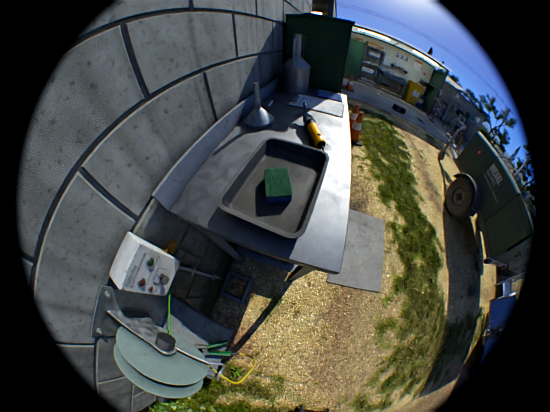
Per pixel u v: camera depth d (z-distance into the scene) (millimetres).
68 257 99
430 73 2524
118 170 220
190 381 154
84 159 130
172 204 390
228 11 237
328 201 391
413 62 2656
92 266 163
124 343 137
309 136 546
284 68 722
